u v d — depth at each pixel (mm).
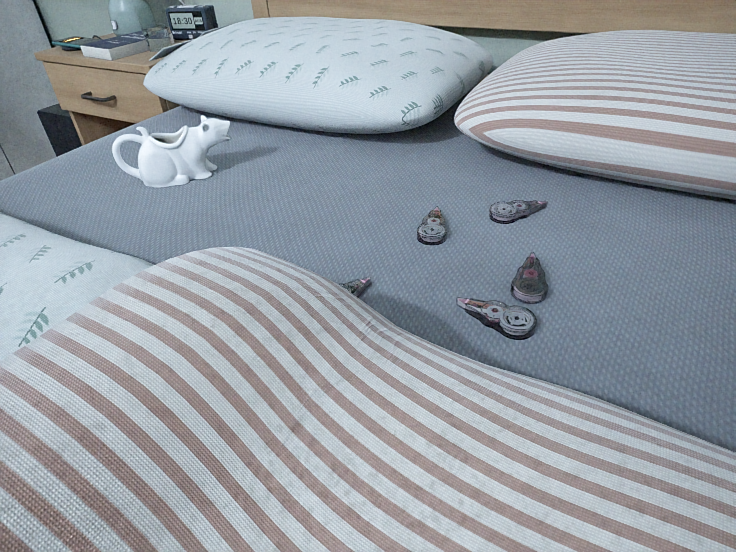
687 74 654
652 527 237
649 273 558
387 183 770
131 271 453
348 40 898
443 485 260
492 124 726
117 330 272
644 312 508
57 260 446
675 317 499
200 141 786
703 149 607
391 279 574
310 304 327
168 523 229
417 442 278
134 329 273
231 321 290
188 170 799
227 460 253
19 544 198
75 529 210
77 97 1375
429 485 261
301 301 325
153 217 722
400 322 515
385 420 286
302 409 282
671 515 241
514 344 481
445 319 515
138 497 227
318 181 788
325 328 319
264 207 729
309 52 879
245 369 277
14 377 247
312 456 269
